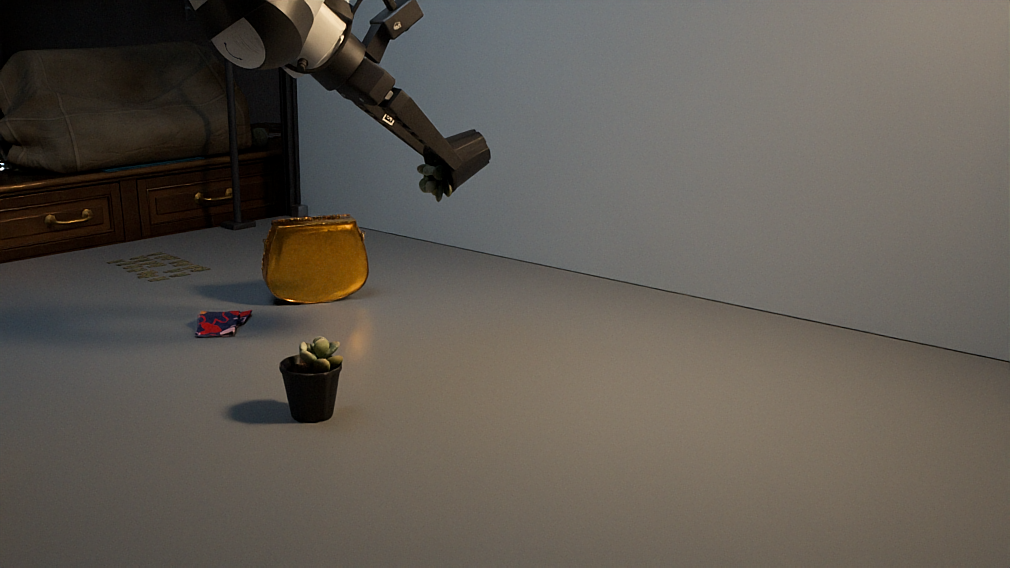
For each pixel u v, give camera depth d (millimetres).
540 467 748
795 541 616
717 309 1132
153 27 3769
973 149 887
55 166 1827
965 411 796
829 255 1029
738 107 1084
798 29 1005
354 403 912
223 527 688
